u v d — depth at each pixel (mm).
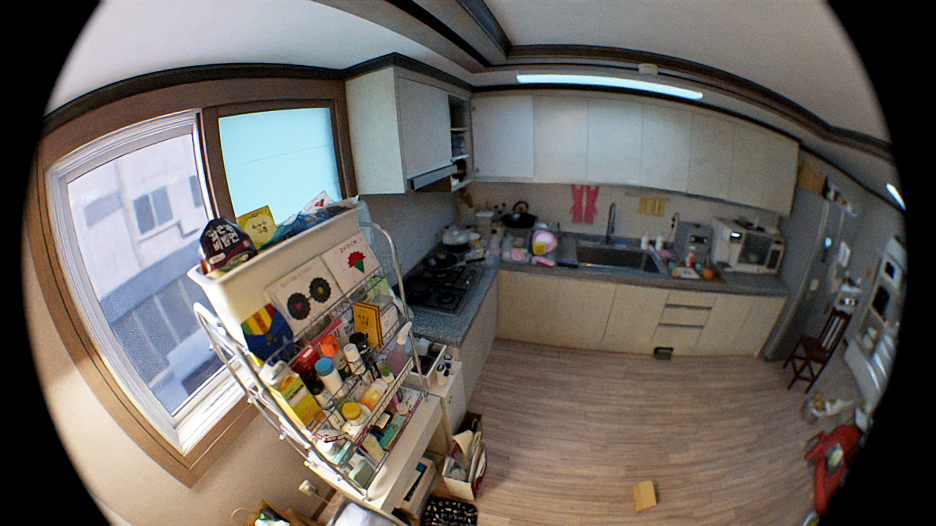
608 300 1960
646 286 1803
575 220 2417
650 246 2180
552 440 1520
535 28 806
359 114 1150
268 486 732
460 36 788
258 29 406
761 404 1108
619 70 1074
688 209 1971
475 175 2234
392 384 890
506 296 2265
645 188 1833
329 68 945
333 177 1211
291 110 891
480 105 1963
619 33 712
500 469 1370
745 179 1392
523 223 2147
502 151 2073
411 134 1238
